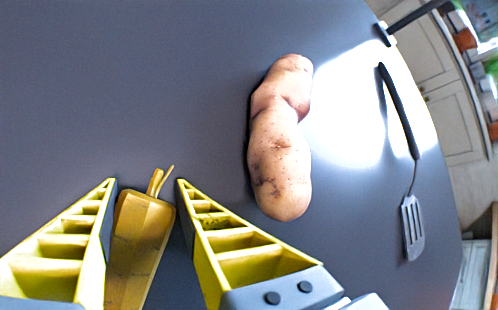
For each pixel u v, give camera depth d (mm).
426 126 368
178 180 117
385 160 244
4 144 85
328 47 238
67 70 111
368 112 247
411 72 971
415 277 247
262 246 71
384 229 218
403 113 259
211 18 169
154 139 130
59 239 51
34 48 100
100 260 58
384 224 220
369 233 203
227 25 175
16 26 92
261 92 144
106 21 127
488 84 695
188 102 145
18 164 88
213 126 149
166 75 141
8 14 88
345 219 189
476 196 926
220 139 150
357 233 194
